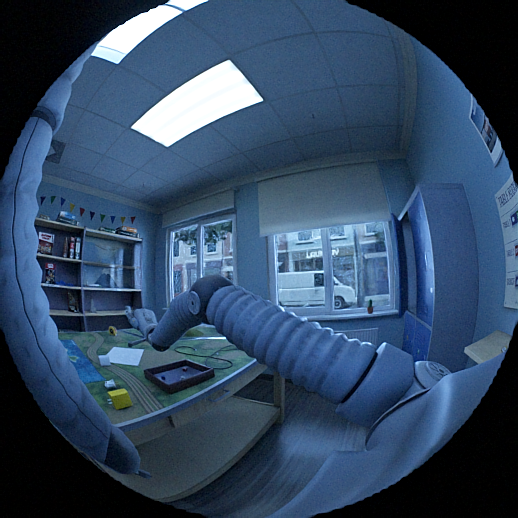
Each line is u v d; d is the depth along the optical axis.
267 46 0.743
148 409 0.402
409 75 0.615
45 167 1.164
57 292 1.631
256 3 0.286
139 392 0.493
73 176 1.738
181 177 2.590
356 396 0.172
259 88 1.196
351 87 1.057
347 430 1.005
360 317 1.879
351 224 2.007
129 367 0.687
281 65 0.935
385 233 1.969
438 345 0.698
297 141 1.958
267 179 2.531
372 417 0.157
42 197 1.343
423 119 0.905
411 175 1.775
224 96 1.270
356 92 1.100
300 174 2.337
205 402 0.636
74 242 1.806
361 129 1.603
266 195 2.509
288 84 1.143
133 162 1.978
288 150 2.139
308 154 2.206
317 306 2.260
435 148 0.935
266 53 0.815
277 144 2.025
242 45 0.727
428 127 0.889
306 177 2.298
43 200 1.373
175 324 0.487
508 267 0.234
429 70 0.316
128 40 0.378
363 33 0.402
